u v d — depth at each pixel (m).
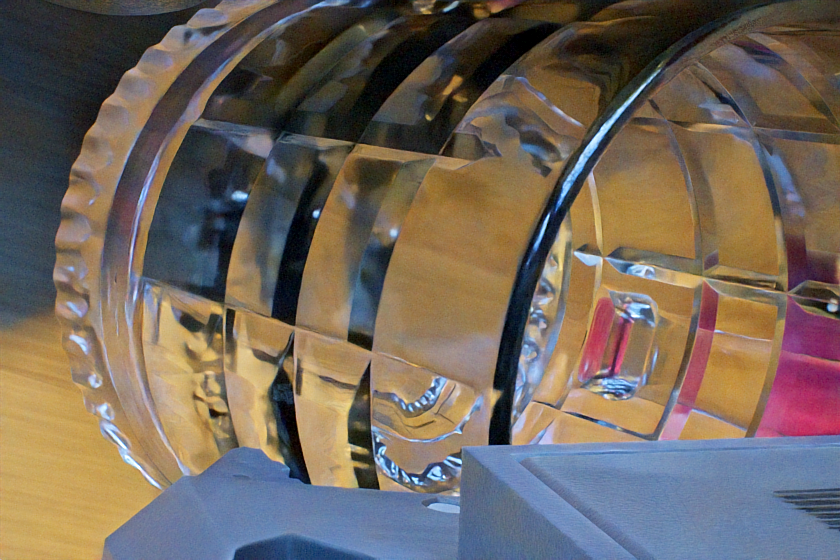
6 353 0.305
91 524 0.317
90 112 0.307
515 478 0.141
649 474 0.143
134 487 0.320
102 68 0.307
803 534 0.130
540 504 0.135
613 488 0.139
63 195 0.306
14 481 0.309
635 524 0.131
